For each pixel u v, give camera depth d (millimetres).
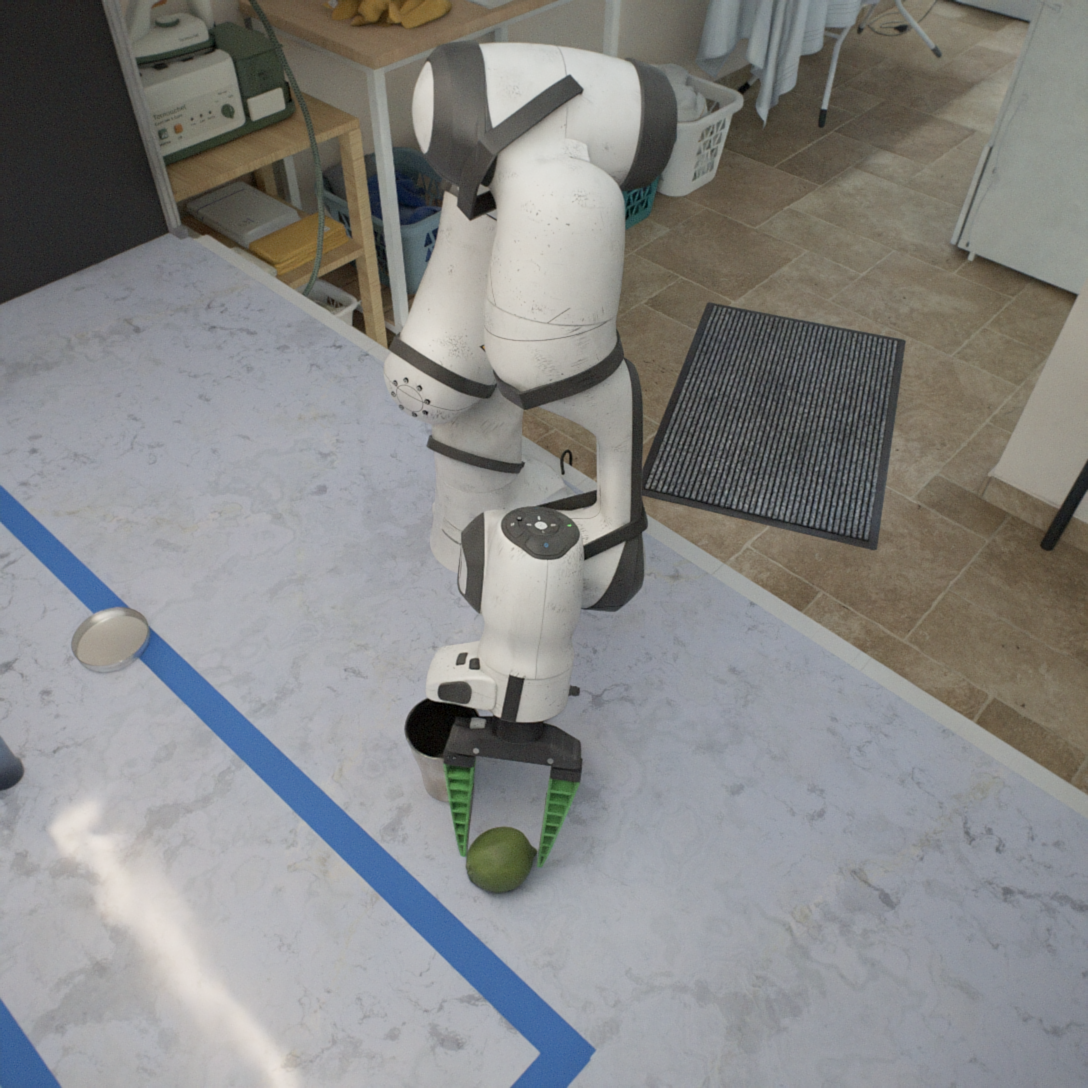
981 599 2240
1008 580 2280
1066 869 1034
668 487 2475
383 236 2625
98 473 1434
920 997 945
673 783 1099
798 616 1266
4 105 1563
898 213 3430
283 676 1193
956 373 2812
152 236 1870
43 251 1731
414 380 1012
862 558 2323
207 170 2051
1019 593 2253
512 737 911
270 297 1746
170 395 1557
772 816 1072
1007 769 1114
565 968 961
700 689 1185
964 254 3249
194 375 1592
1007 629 2182
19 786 1090
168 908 998
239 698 1171
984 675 2097
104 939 976
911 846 1050
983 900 1010
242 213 2460
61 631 1237
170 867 1028
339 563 1318
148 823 1061
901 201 3488
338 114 2238
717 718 1157
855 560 2318
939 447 2594
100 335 1665
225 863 1031
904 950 975
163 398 1552
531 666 856
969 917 998
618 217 753
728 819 1070
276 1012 931
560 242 738
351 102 2746
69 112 1642
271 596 1278
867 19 4387
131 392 1562
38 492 1406
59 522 1366
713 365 2815
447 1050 910
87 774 1101
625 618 1258
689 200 3482
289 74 2085
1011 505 2410
